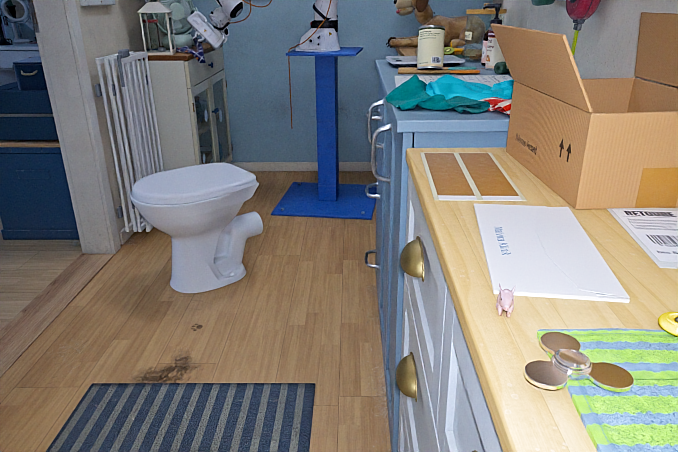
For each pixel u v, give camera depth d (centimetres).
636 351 40.2
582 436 33.4
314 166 360.8
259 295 212.9
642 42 85.3
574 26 112.4
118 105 233.2
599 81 88.2
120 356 178.2
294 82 341.8
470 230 62.0
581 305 47.1
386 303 146.4
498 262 53.8
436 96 104.5
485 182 77.0
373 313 200.1
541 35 65.8
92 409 155.2
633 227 61.9
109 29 247.5
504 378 38.3
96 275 229.8
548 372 36.7
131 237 265.3
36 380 168.0
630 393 36.1
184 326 193.6
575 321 44.8
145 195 194.2
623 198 67.1
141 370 171.4
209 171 217.8
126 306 206.6
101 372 170.9
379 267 182.8
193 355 178.0
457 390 56.4
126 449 141.5
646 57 84.7
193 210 195.7
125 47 264.5
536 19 149.4
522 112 84.5
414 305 87.6
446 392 58.3
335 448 141.2
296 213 288.9
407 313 98.6
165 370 171.2
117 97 231.9
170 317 199.1
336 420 150.3
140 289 218.4
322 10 268.0
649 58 83.9
